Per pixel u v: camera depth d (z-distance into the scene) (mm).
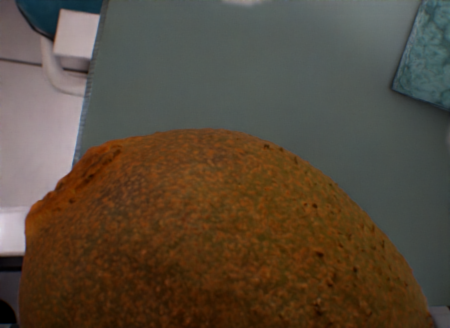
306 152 233
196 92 235
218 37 236
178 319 102
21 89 1135
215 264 102
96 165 115
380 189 232
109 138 236
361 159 232
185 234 103
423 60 230
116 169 113
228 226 104
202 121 235
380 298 109
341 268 107
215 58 235
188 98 235
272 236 106
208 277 101
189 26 236
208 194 106
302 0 235
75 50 961
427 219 231
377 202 232
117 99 236
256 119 234
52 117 1132
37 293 108
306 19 235
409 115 232
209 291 101
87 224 107
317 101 234
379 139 232
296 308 103
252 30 235
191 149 112
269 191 109
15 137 1133
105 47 237
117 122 236
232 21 236
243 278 102
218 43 235
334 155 233
